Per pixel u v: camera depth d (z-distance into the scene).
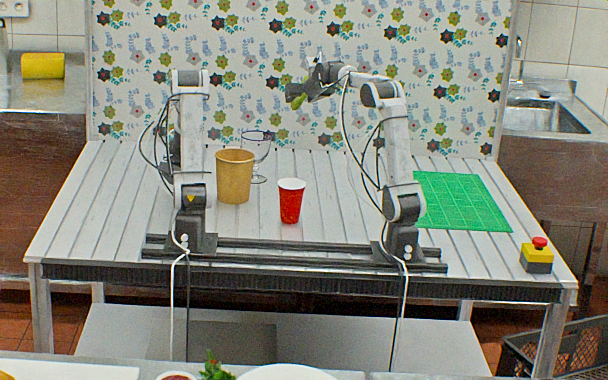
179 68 2.858
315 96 2.487
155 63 2.852
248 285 2.136
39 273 2.180
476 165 2.903
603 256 4.017
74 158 3.192
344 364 2.868
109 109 2.919
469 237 2.396
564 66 3.656
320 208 2.509
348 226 2.396
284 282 2.131
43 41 3.676
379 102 2.123
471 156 2.960
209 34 2.810
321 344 2.975
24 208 3.278
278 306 3.413
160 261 2.152
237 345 2.715
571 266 4.043
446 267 2.153
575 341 3.196
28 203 3.269
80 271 2.130
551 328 2.217
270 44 2.819
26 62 3.431
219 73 2.862
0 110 3.075
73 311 3.559
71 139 3.162
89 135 2.941
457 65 2.833
